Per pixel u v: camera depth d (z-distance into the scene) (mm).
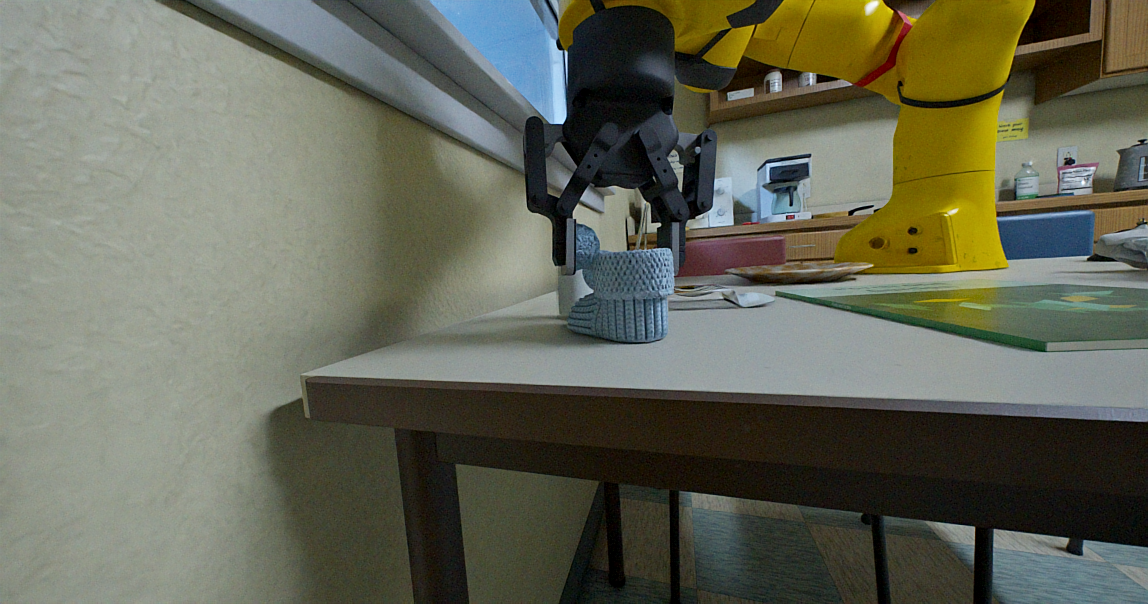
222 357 224
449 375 207
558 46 301
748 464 189
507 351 254
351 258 316
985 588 634
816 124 2244
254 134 247
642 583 924
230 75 235
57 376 165
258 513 240
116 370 182
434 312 421
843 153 2217
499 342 285
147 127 197
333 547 289
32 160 161
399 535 356
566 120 257
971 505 162
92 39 179
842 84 1928
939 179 554
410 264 386
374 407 211
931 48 511
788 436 146
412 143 397
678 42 526
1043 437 122
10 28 157
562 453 221
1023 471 125
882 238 590
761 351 210
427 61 408
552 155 808
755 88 2316
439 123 422
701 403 155
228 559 223
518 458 231
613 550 913
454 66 422
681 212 263
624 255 238
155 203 198
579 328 287
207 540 214
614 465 212
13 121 157
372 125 345
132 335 188
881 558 761
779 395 149
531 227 715
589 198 1149
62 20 170
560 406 175
